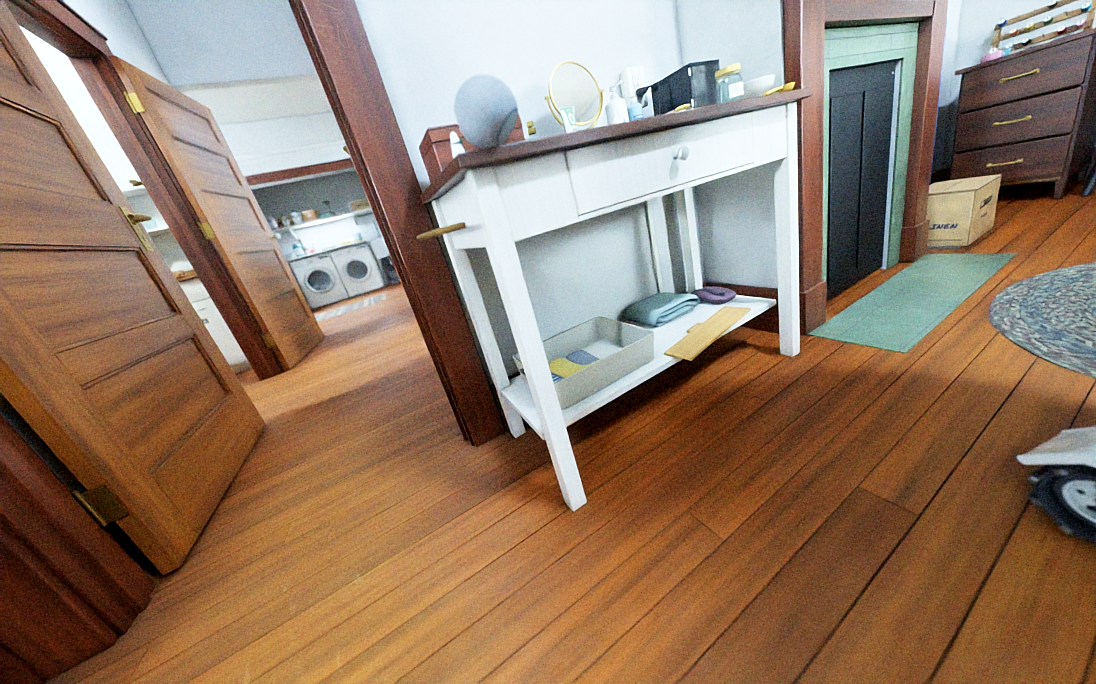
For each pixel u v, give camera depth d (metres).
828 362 1.003
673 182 0.723
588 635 0.535
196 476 1.073
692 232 1.248
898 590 0.490
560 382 0.785
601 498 0.766
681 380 1.110
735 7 0.995
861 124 1.217
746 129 0.798
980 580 0.477
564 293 1.128
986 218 1.535
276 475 1.206
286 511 1.007
